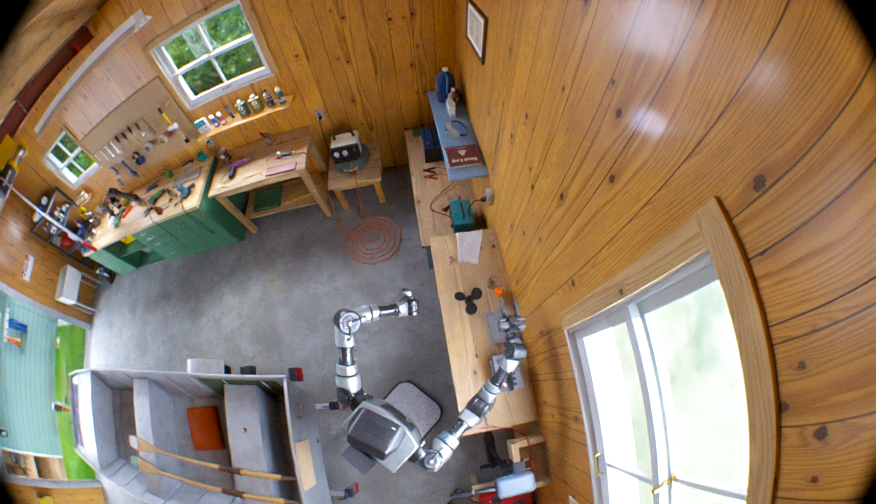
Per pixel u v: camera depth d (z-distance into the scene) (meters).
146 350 2.475
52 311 1.720
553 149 0.925
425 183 2.482
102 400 1.526
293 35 1.602
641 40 0.383
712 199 0.338
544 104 0.897
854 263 0.088
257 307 2.684
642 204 0.549
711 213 0.346
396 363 2.473
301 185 2.958
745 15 0.139
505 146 1.422
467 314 1.754
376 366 2.465
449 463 2.133
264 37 1.530
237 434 1.502
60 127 1.004
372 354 2.505
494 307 1.763
